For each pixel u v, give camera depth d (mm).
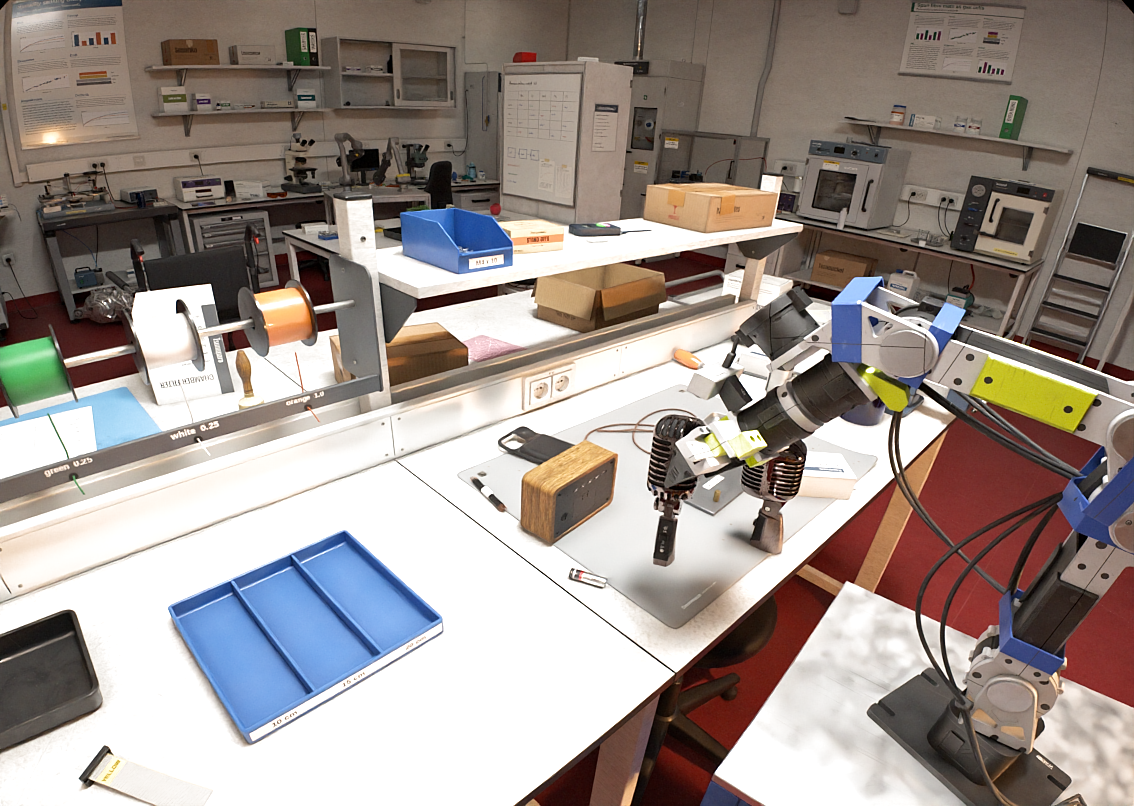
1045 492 2623
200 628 682
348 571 788
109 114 4091
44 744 523
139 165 4336
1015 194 3694
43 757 510
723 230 1361
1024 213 3986
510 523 902
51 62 3651
